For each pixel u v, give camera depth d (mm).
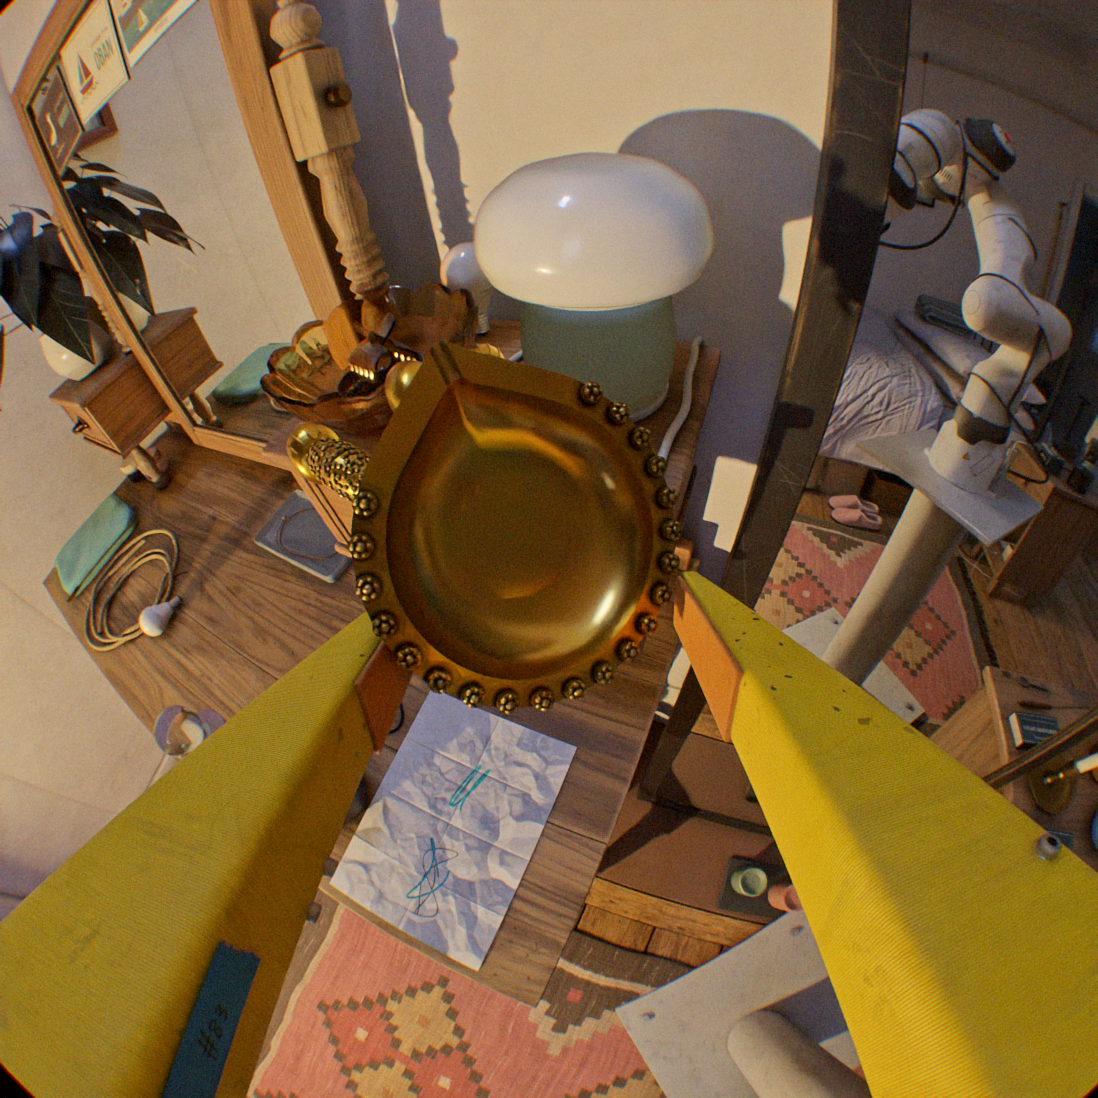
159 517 704
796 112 197
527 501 103
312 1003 690
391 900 341
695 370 310
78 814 758
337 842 376
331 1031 648
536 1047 645
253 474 738
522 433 100
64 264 406
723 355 366
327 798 54
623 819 981
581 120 252
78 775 758
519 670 95
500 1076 598
